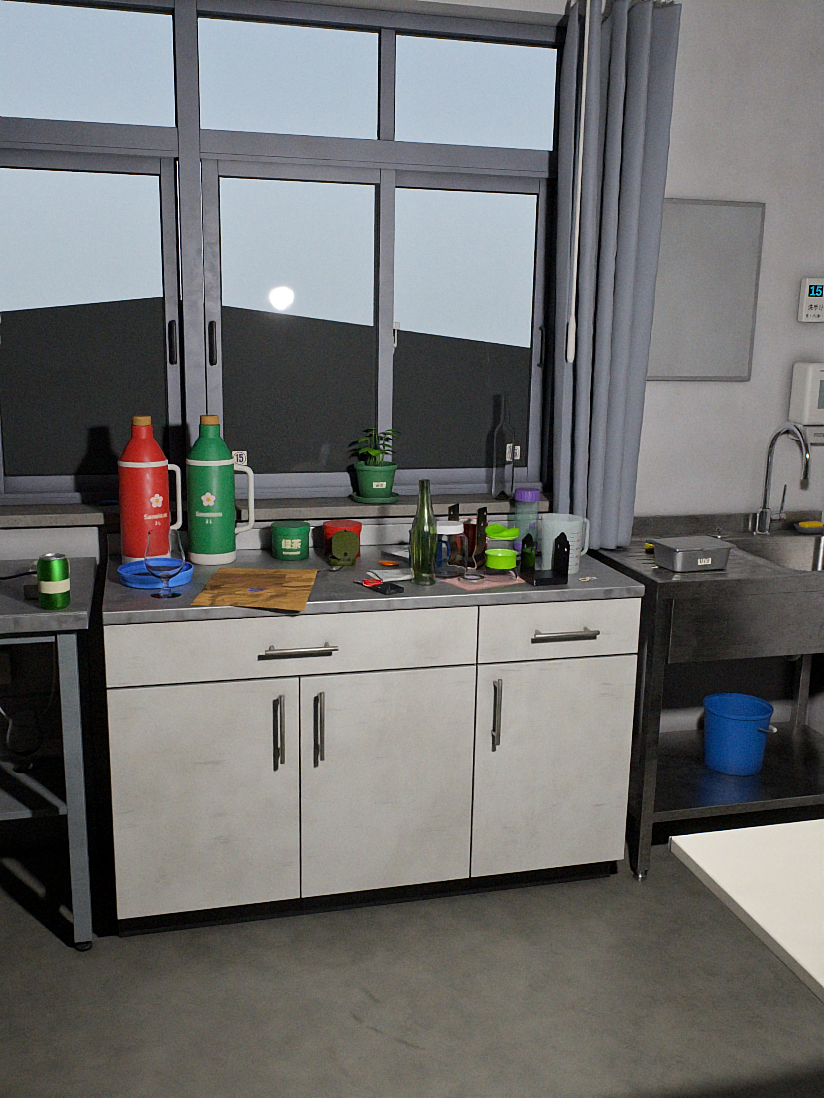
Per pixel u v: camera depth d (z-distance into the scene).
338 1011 2.289
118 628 2.304
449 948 2.527
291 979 2.397
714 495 3.261
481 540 2.732
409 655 2.491
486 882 2.771
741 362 3.168
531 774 2.645
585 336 2.823
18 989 2.344
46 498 2.874
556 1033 2.231
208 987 2.363
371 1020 2.262
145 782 2.396
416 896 2.727
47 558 2.257
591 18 2.658
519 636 2.553
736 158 3.041
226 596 2.416
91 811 2.830
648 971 2.451
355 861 2.573
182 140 2.763
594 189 2.750
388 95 2.890
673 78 2.736
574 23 2.718
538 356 3.187
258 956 2.481
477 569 2.730
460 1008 2.307
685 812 2.836
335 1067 2.118
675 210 3.011
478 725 2.577
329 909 2.672
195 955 2.480
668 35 2.724
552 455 3.220
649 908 2.716
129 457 2.614
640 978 2.424
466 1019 2.271
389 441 3.091
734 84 2.991
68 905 2.680
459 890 2.756
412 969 2.442
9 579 2.539
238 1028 2.229
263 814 2.485
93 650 2.882
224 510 2.701
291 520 2.869
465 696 2.551
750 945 2.561
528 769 2.639
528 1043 2.199
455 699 2.546
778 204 3.105
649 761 2.772
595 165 2.735
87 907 2.466
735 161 3.042
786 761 3.159
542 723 2.621
